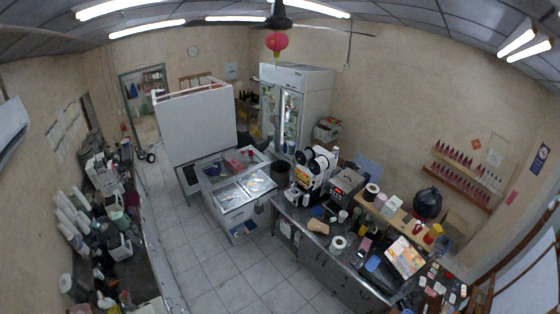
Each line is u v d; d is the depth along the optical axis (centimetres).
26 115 49.4
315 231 181.7
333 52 297.1
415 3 86.6
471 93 150.6
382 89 256.3
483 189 165.1
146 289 115.4
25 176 56.9
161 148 451.7
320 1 152.5
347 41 267.1
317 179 193.4
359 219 194.7
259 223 251.0
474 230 182.6
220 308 176.6
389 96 251.5
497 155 136.7
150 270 131.1
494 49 85.0
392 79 236.9
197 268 216.4
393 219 155.8
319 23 290.4
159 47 338.8
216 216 248.9
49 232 72.2
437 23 112.2
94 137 224.3
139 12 121.7
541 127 70.3
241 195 220.0
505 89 107.5
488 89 128.5
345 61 286.9
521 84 84.5
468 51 132.1
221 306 178.9
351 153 350.5
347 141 348.6
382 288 125.2
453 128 187.0
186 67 407.7
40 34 37.0
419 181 253.6
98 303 72.9
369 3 127.2
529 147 93.6
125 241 136.1
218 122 264.2
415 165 252.6
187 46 381.2
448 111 186.0
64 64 141.9
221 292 193.8
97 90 283.2
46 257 55.7
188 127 238.7
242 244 254.2
